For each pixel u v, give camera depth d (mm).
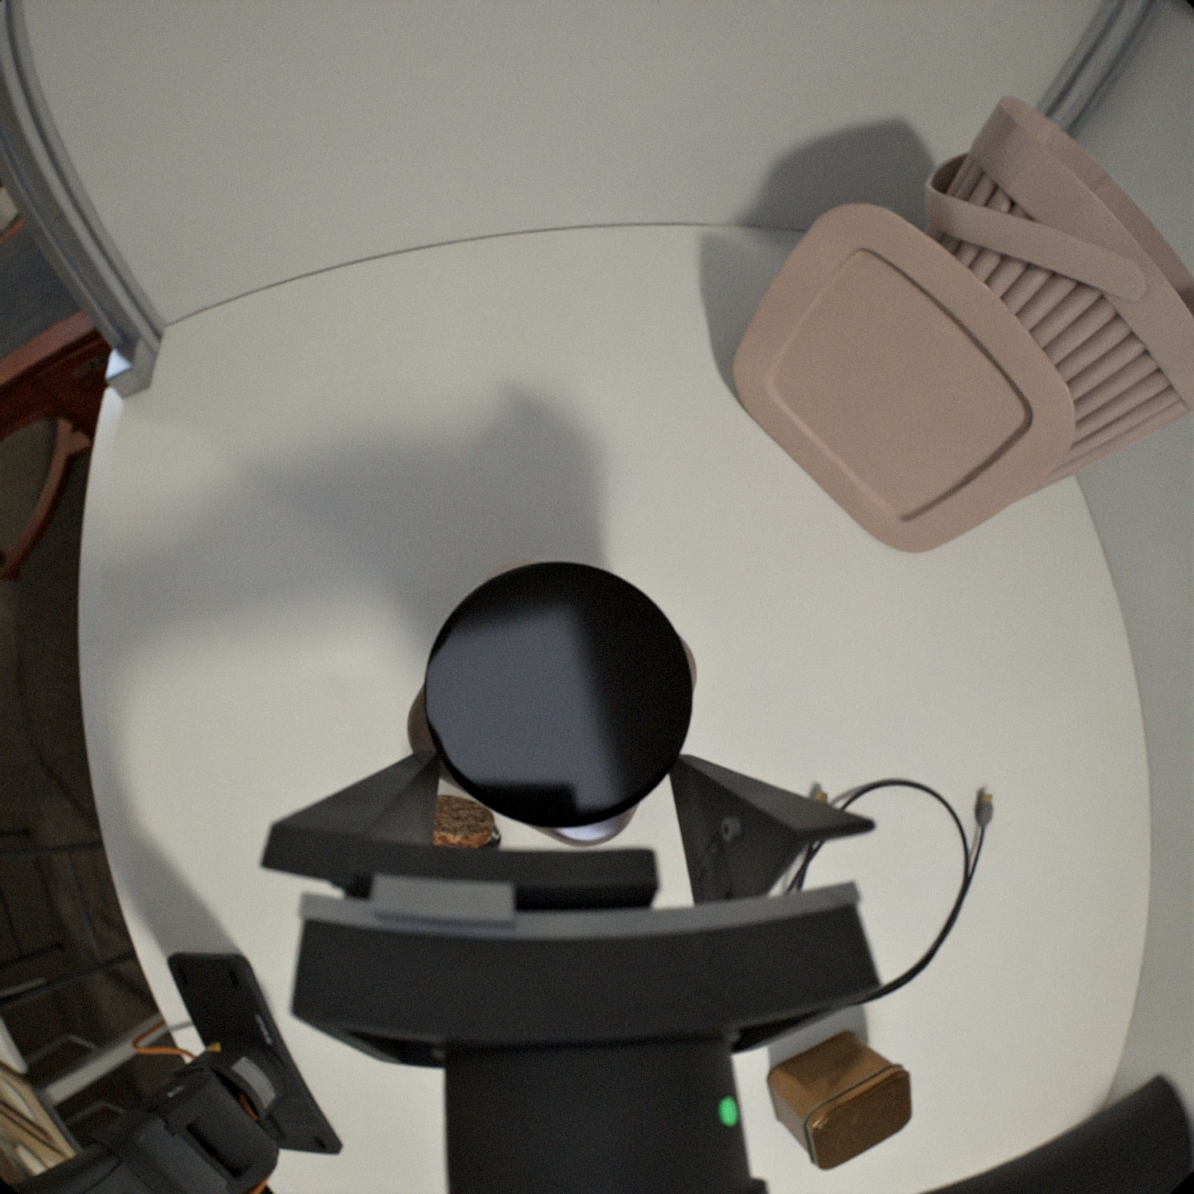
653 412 406
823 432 377
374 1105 244
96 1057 448
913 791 351
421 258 427
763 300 331
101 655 306
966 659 385
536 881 82
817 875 328
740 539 386
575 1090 59
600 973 73
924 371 285
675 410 409
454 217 408
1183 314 120
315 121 264
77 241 215
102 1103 570
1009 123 136
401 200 371
